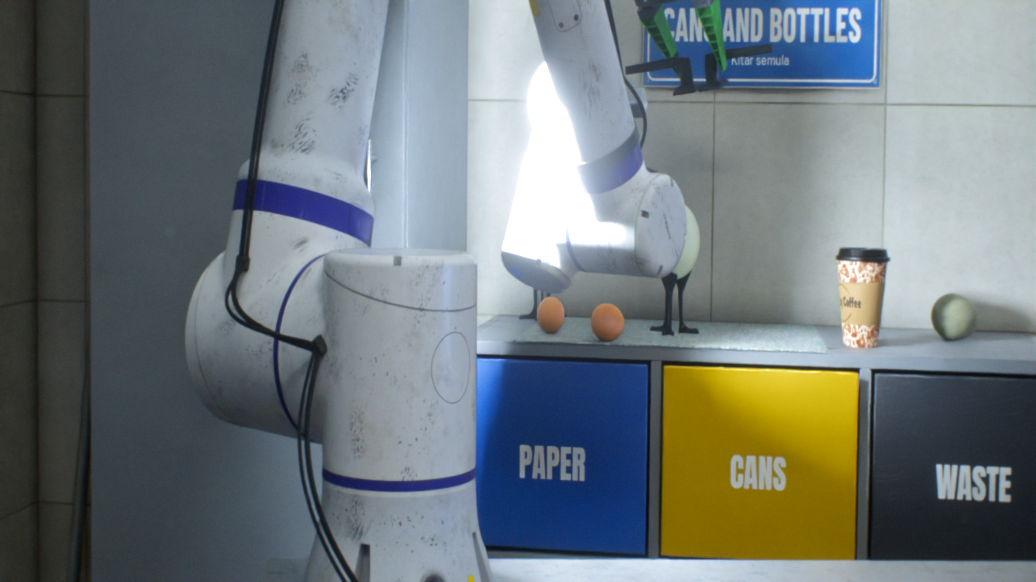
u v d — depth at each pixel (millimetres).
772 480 2113
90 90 2136
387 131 2070
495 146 2557
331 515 1388
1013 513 2064
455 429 1382
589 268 1792
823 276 2481
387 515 1357
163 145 2122
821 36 2456
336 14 1535
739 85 2480
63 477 2708
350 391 1365
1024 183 2424
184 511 2143
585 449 2153
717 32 2197
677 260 1755
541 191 1822
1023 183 2424
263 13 2090
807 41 2460
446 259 1368
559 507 2163
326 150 1525
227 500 2132
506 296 2566
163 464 2144
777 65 2469
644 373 2134
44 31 2675
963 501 2073
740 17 2475
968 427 2068
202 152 2114
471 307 1402
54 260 2692
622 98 1701
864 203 2465
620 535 2151
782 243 2489
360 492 1363
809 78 2462
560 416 2156
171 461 2142
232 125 2105
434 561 1363
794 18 2461
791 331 2363
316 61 1529
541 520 2168
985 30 2422
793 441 2106
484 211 2565
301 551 2118
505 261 1843
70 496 2708
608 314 2155
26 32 2643
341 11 1537
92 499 2164
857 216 2468
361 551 1366
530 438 2165
